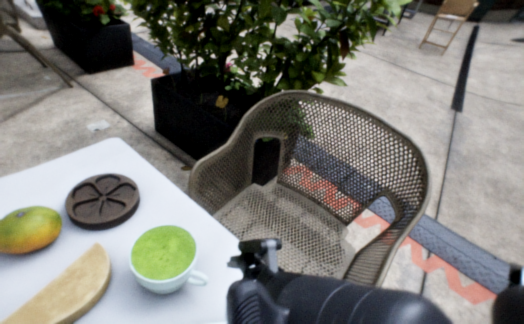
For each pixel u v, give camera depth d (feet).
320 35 4.276
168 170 5.661
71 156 2.185
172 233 1.546
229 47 4.540
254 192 3.497
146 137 6.362
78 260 1.472
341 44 3.435
